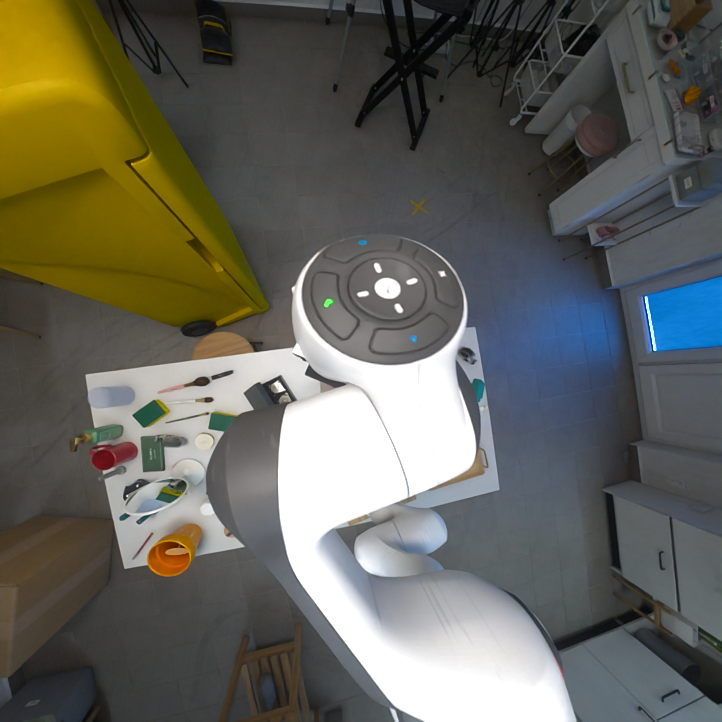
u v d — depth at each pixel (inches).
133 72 26.94
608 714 55.21
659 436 75.16
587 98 66.14
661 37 45.60
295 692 47.36
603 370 78.36
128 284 32.58
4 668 36.08
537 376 74.46
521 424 73.30
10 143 13.75
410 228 69.60
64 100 13.02
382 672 5.08
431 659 5.28
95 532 51.71
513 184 75.06
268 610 61.72
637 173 52.41
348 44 68.32
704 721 51.28
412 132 66.74
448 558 69.12
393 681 5.06
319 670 63.17
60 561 43.91
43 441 55.25
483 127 74.10
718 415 62.37
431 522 21.79
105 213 21.07
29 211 18.20
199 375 33.06
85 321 57.25
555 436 75.04
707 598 54.70
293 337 64.34
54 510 55.20
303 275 3.62
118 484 31.23
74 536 49.36
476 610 6.34
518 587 72.27
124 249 25.89
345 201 67.07
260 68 64.45
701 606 55.88
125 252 26.35
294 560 4.89
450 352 3.64
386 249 3.59
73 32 13.64
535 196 76.15
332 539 6.15
